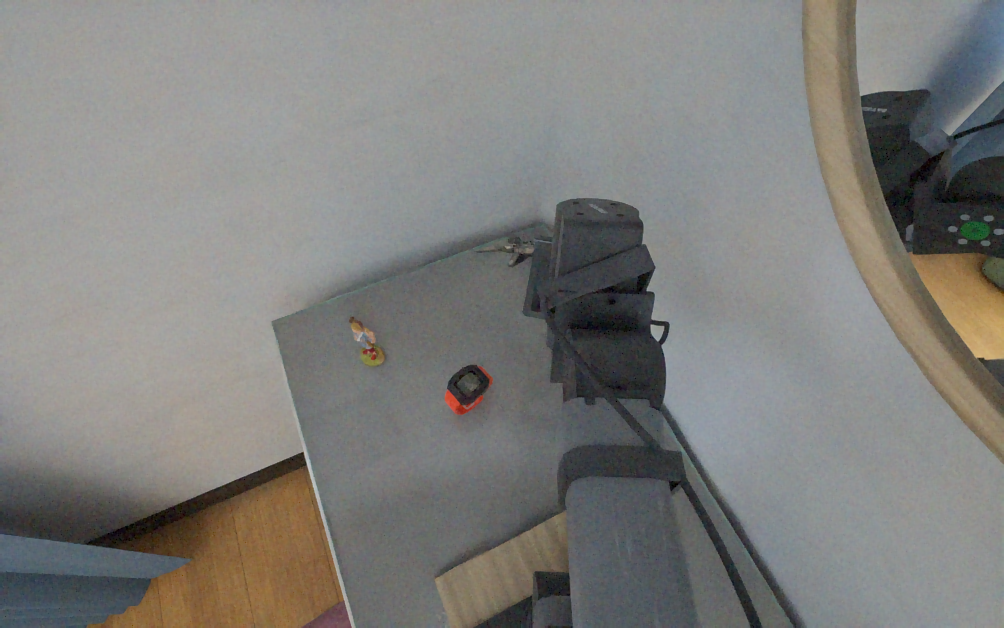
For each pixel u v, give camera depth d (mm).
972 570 367
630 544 243
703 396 622
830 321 403
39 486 939
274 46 494
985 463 330
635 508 256
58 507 1029
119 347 736
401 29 533
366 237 769
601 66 566
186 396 905
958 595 386
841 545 488
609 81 563
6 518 980
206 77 490
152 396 863
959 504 357
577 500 264
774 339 470
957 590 385
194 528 1308
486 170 762
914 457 377
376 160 659
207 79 492
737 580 227
